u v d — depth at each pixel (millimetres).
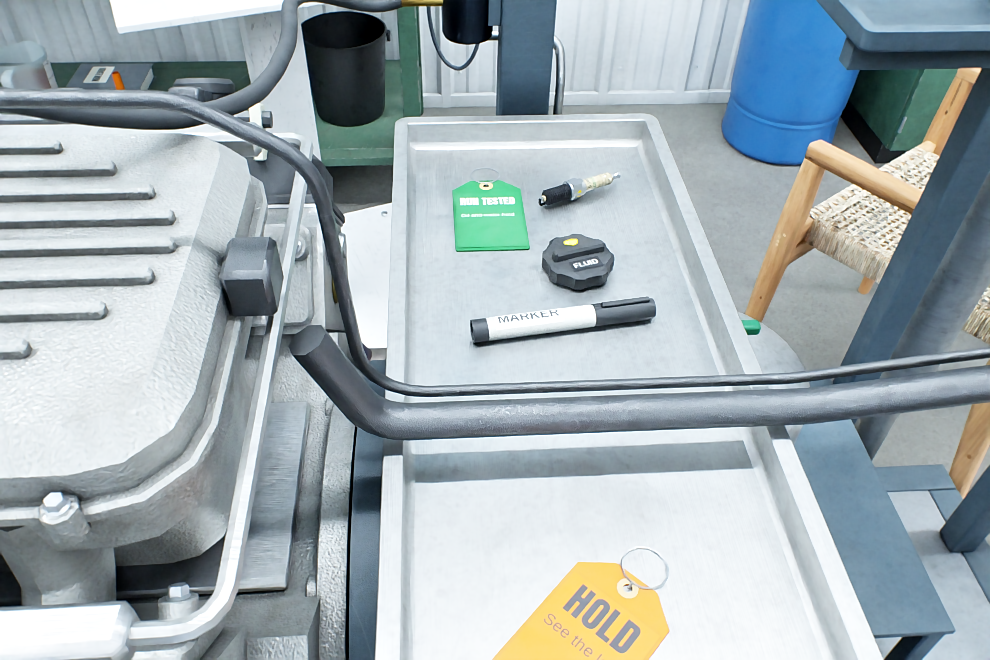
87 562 367
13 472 310
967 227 1040
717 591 440
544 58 758
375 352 1003
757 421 474
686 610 432
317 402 588
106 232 397
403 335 541
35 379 327
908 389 470
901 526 1004
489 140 756
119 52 2529
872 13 786
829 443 1095
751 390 481
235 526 326
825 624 422
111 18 2454
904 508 1297
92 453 314
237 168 454
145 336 346
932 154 1706
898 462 1695
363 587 473
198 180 431
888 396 470
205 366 360
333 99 2203
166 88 2402
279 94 1568
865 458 1079
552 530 465
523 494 482
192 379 346
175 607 360
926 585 948
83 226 399
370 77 2183
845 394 474
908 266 980
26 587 358
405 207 645
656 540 462
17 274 364
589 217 682
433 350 566
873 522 1008
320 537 493
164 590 474
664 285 621
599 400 470
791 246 1518
